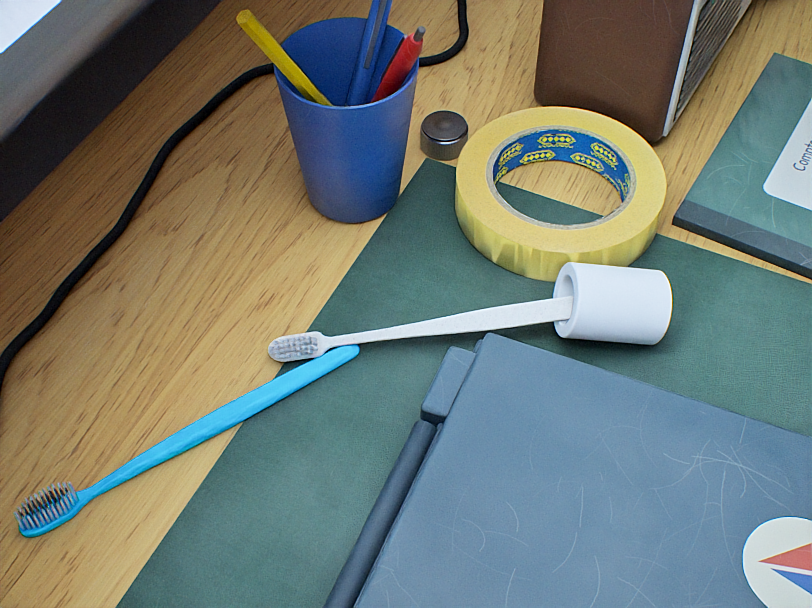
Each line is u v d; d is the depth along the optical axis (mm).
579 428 497
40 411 535
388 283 584
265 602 469
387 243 603
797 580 449
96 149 655
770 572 451
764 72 684
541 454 489
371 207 603
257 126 668
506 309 545
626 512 470
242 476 509
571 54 624
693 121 668
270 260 597
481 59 708
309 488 505
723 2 624
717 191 617
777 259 587
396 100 543
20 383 546
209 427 519
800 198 613
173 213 621
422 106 679
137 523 495
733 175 626
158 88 691
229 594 472
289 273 591
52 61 449
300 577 477
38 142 776
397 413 531
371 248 601
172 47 890
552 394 509
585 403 506
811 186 619
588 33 607
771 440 492
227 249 603
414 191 629
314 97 546
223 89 681
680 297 577
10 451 520
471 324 545
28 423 530
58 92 767
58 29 348
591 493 476
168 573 478
